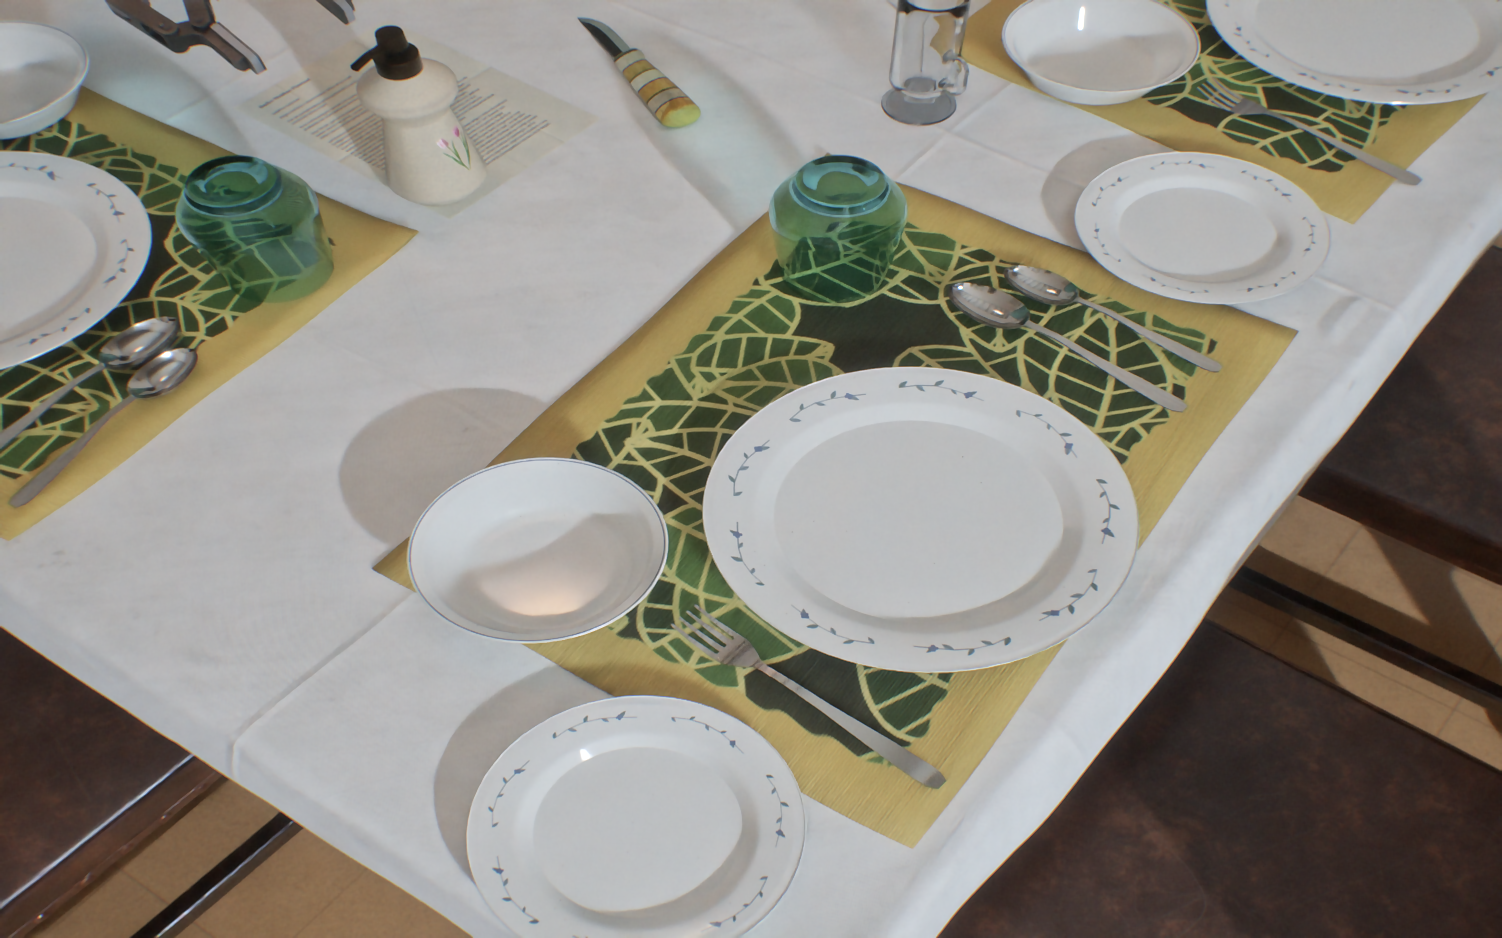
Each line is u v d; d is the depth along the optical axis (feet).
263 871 4.934
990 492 2.999
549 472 2.922
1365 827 3.541
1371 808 3.573
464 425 3.141
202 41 2.849
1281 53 3.841
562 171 3.621
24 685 3.799
